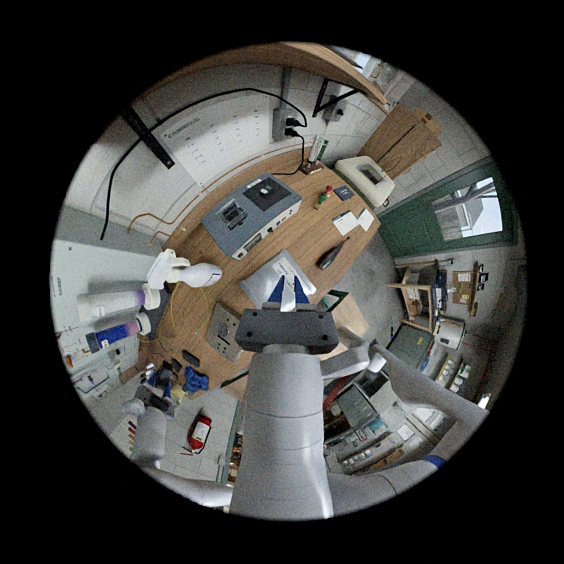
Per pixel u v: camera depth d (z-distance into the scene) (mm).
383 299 1447
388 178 394
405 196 610
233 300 321
